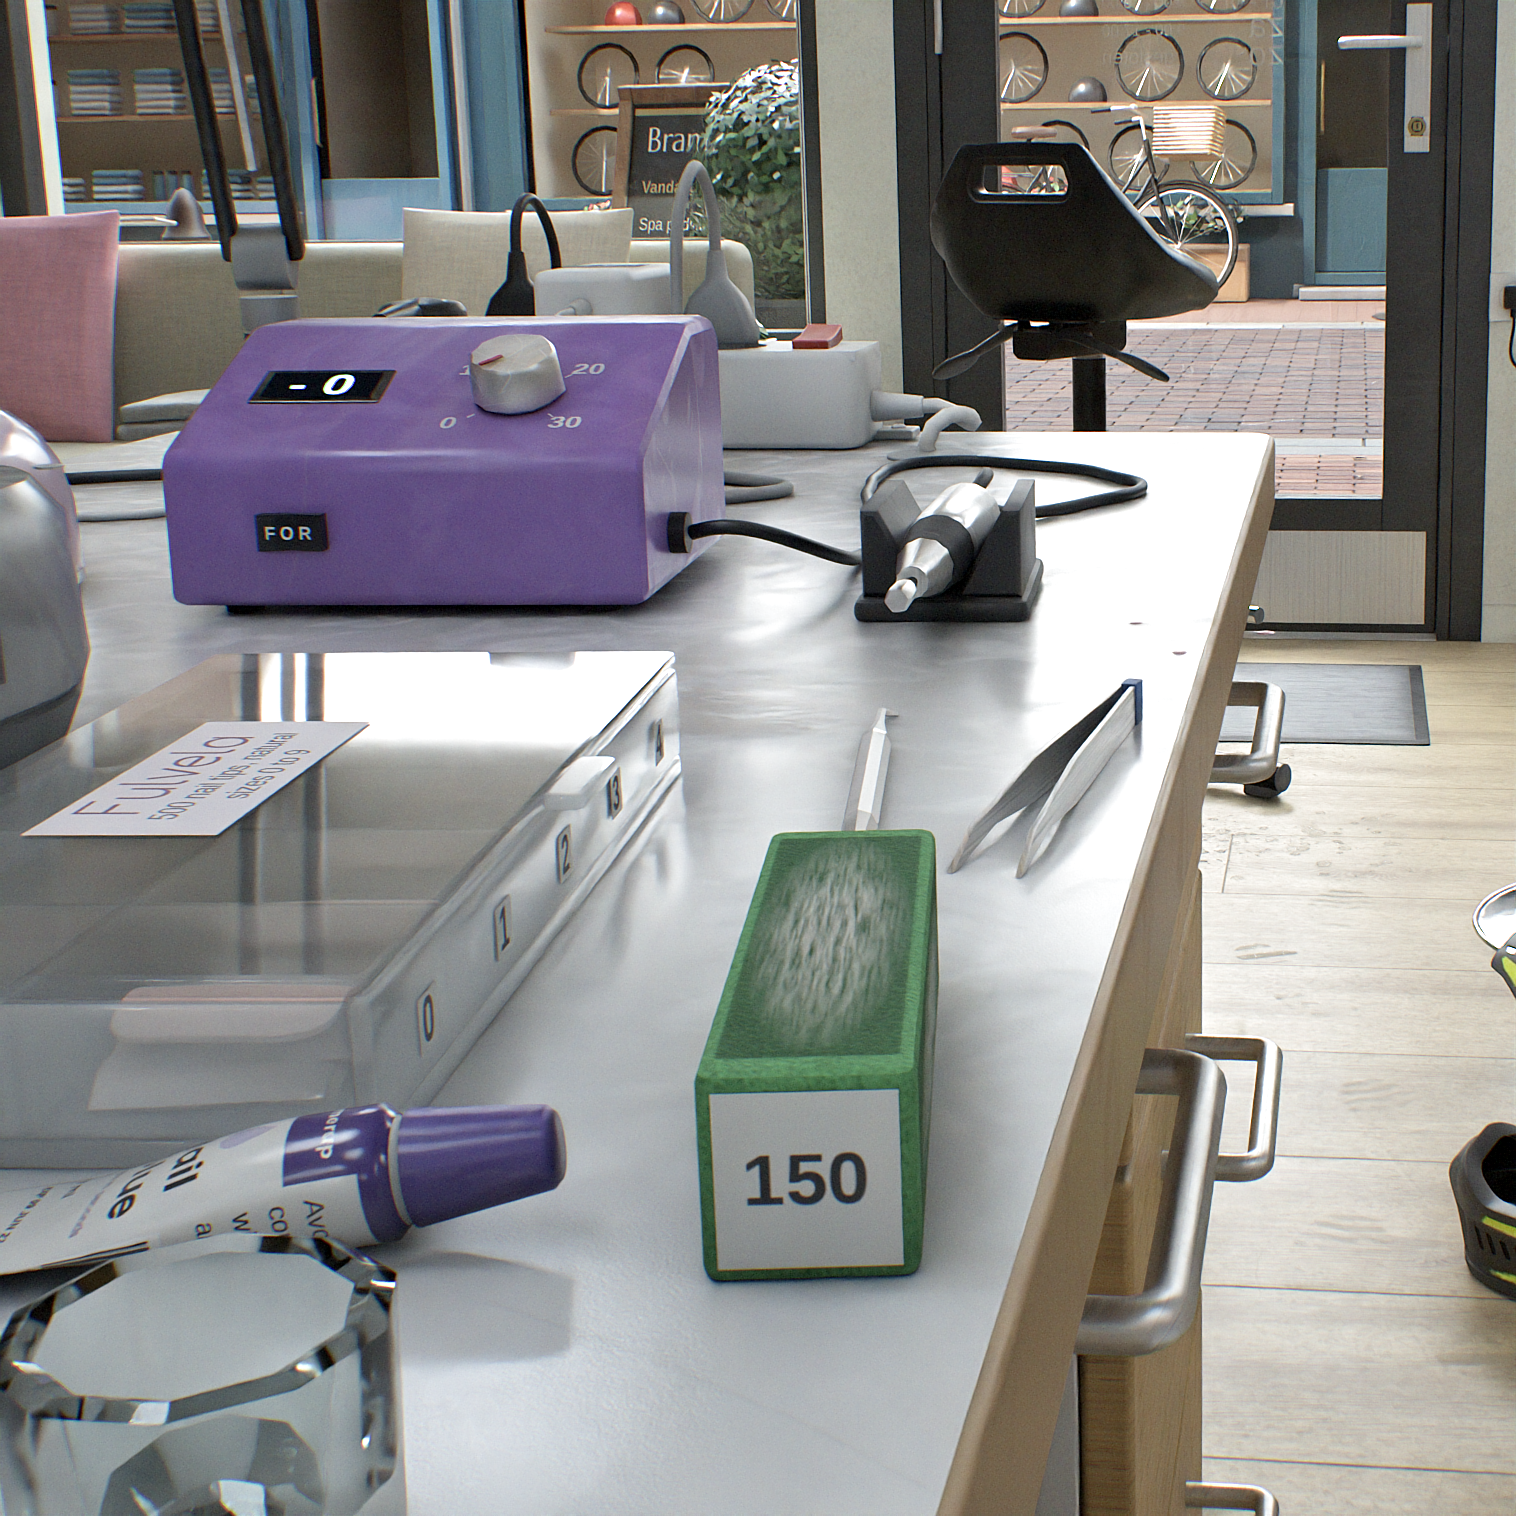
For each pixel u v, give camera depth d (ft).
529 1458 0.743
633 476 2.058
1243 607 2.449
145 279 12.920
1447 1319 5.869
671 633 2.015
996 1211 0.912
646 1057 1.071
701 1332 0.821
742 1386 0.785
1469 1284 6.048
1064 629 2.012
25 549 1.466
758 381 3.213
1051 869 1.343
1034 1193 0.927
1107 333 10.034
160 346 12.994
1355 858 9.670
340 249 12.805
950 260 9.982
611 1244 0.888
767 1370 0.795
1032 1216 0.910
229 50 3.287
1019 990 1.151
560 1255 0.879
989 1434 0.767
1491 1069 7.450
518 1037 1.097
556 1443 0.751
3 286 12.606
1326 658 13.443
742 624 2.050
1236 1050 3.040
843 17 13.514
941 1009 1.126
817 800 1.492
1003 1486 0.798
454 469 2.063
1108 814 1.453
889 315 13.855
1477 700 12.387
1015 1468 0.827
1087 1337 1.285
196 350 12.973
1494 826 10.099
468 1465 0.739
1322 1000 8.069
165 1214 0.855
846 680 1.828
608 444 2.066
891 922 1.002
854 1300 0.842
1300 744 11.520
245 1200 0.858
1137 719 1.675
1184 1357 3.134
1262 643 13.869
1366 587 13.877
